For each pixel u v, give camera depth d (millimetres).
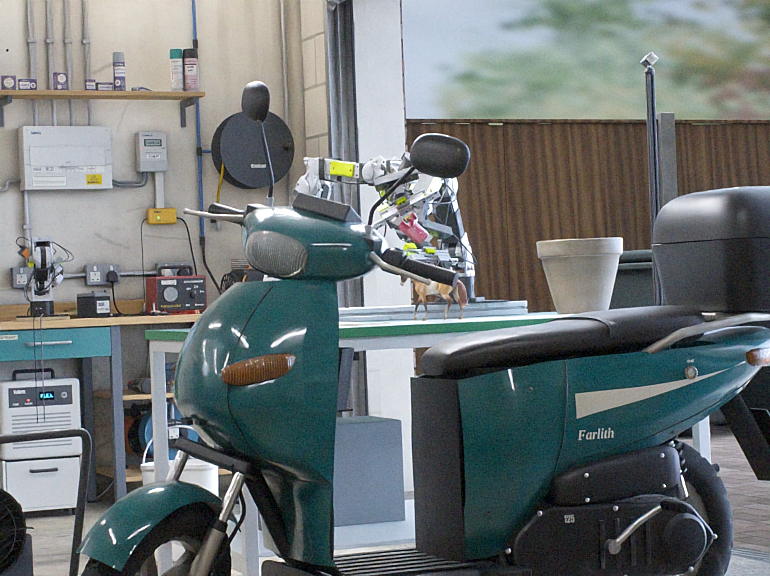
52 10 7821
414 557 4071
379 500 4988
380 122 7759
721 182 10926
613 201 10621
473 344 4028
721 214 4240
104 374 7885
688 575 4322
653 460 4108
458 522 3981
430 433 4077
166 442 5222
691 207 4363
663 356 4137
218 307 3850
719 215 4245
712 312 4322
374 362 7728
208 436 3864
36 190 7750
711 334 4371
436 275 3862
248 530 4450
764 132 11060
